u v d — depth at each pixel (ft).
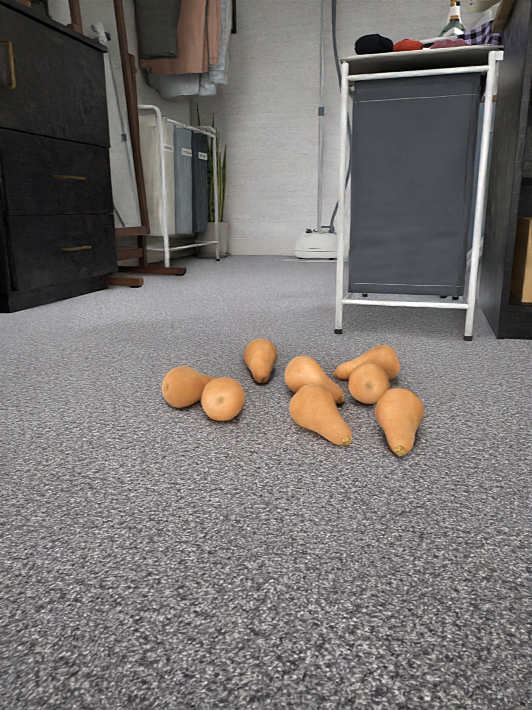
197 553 1.696
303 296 6.684
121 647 1.333
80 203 6.496
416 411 2.465
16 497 2.037
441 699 1.185
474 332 4.676
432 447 2.434
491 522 1.850
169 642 1.347
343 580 1.567
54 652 1.319
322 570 1.611
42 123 5.778
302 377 3.015
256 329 4.862
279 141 12.114
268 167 12.319
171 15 8.925
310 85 11.652
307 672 1.257
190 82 10.189
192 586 1.547
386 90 4.156
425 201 4.267
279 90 11.852
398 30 10.944
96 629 1.391
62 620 1.422
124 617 1.431
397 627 1.389
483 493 2.038
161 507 1.960
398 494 2.036
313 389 2.580
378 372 2.886
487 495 2.024
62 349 4.213
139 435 2.589
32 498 2.029
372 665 1.274
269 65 11.784
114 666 1.277
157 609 1.459
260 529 1.820
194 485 2.115
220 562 1.651
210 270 9.649
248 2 11.592
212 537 1.778
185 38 9.799
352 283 4.590
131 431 2.637
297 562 1.648
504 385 3.275
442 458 2.326
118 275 9.013
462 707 1.165
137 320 5.304
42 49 5.708
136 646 1.336
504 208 4.469
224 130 12.391
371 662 1.283
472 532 1.794
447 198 4.220
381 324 5.030
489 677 1.239
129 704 1.179
